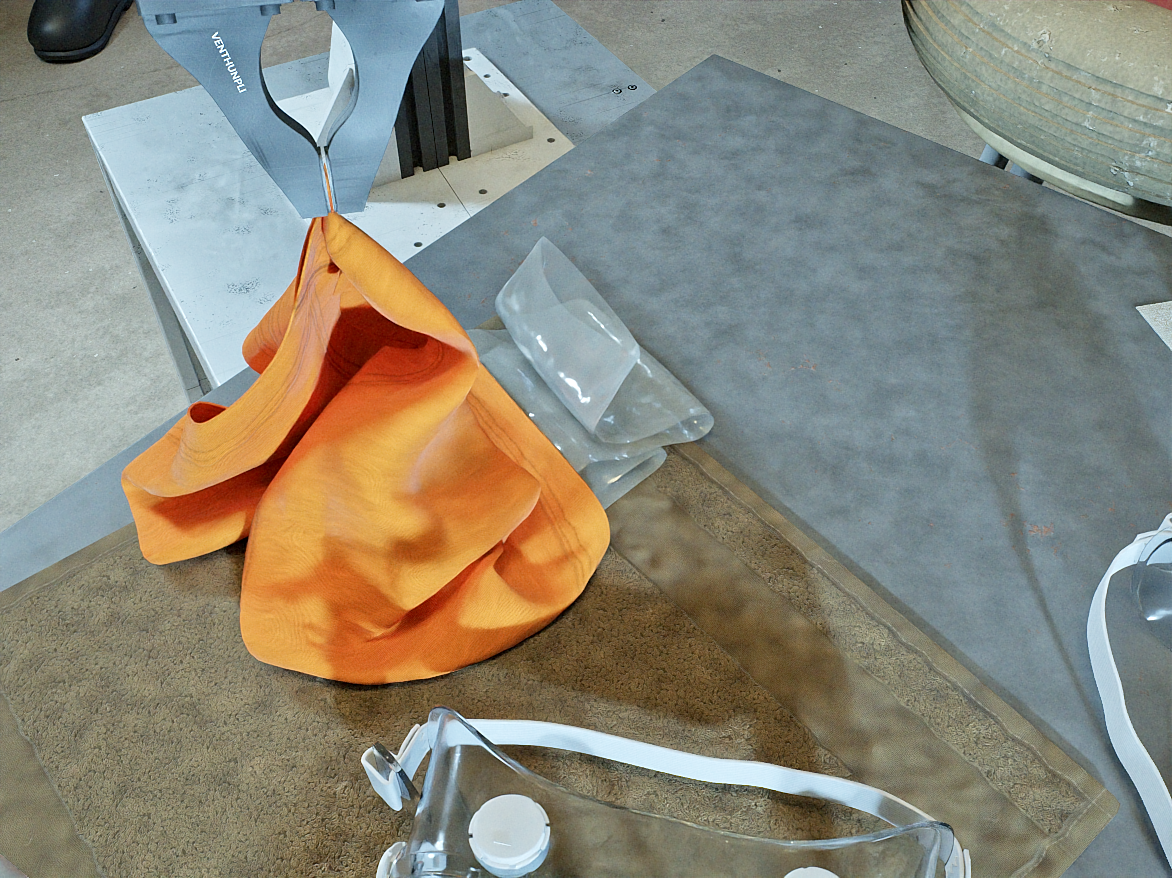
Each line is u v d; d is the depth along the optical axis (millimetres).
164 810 378
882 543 461
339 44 878
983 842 373
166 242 828
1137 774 381
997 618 437
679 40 1981
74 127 1780
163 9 311
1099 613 406
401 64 342
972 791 385
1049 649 428
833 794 365
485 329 541
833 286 571
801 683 413
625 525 461
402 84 345
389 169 855
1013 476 486
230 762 390
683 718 403
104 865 365
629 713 404
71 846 370
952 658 420
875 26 2021
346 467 388
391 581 407
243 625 408
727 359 534
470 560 413
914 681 413
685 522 463
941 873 366
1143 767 377
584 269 579
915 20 671
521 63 1005
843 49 1965
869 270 580
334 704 405
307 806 379
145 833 373
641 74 1902
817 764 391
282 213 853
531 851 292
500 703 406
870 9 2064
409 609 412
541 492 463
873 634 427
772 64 1928
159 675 413
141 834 372
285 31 1992
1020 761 392
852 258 587
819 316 556
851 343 543
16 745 394
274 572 420
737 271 579
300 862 367
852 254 589
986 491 481
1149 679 419
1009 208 617
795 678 414
